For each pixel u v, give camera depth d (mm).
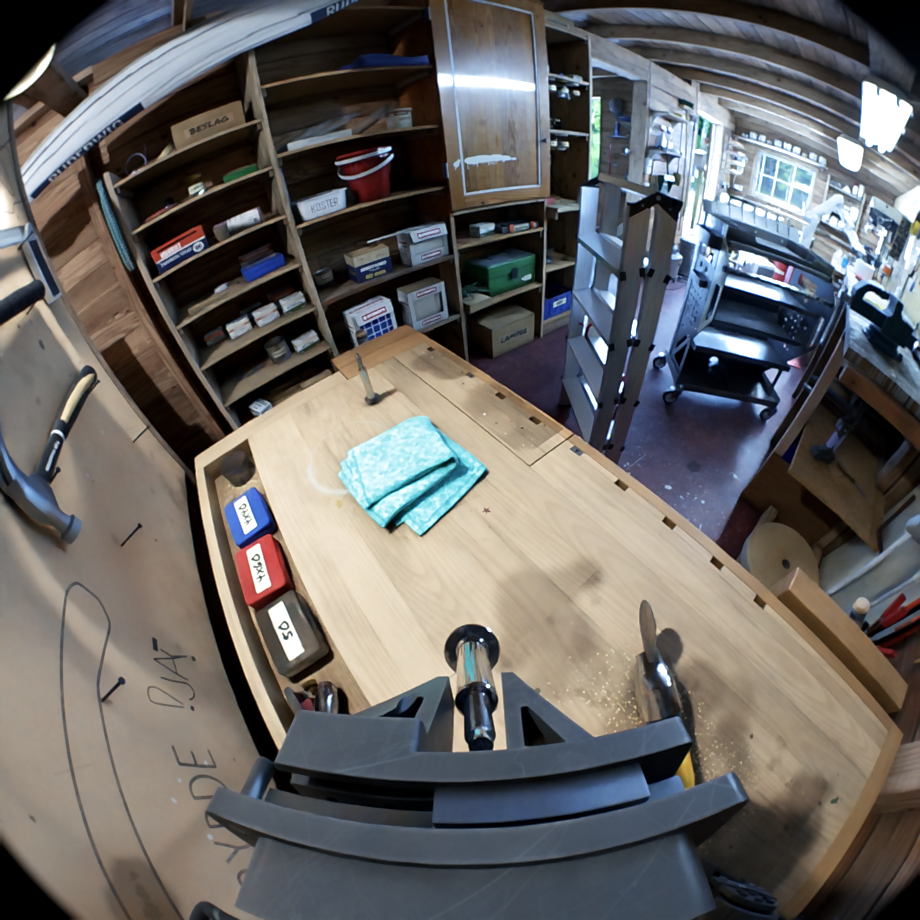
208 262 1053
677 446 1600
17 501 129
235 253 1110
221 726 276
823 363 1094
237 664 425
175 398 1363
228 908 76
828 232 2305
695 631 365
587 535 469
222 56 346
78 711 109
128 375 1117
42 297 189
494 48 783
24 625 98
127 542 308
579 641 380
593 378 1278
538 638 388
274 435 657
